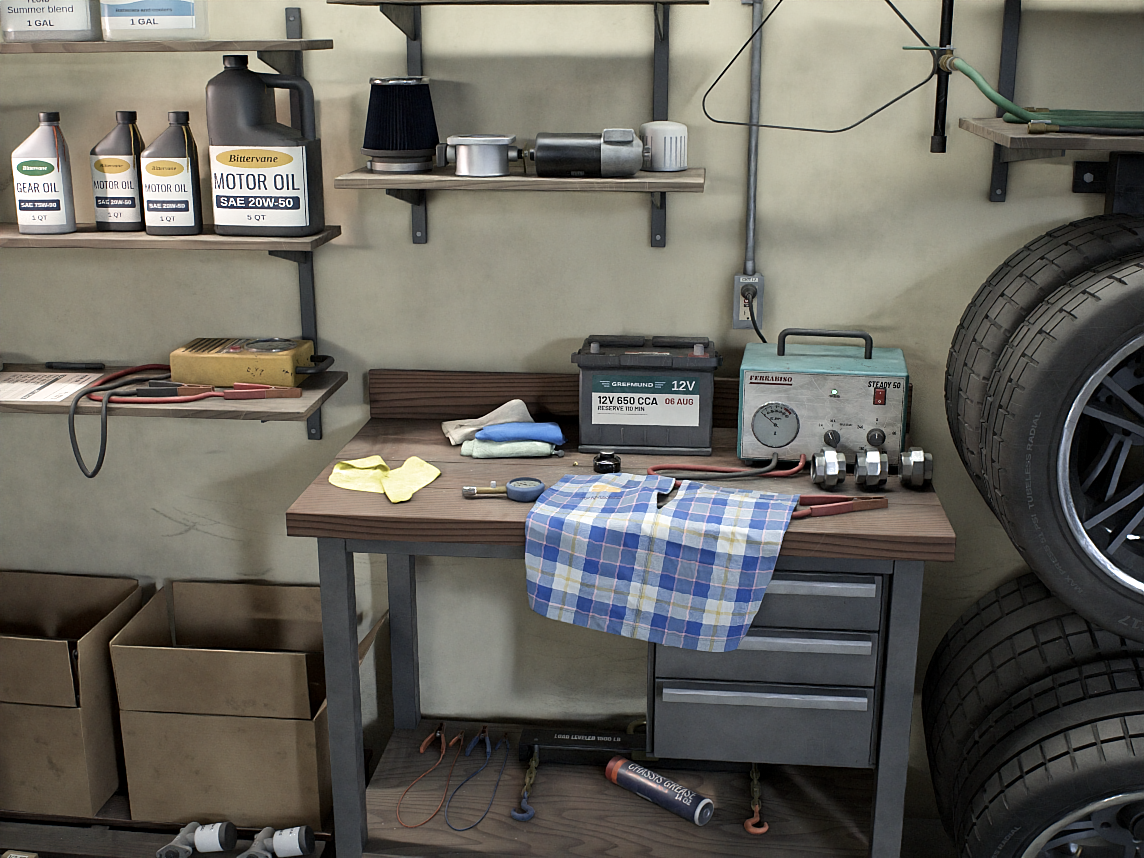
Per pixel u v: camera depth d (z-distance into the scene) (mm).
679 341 2612
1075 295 2119
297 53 2658
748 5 2558
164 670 2653
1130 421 2110
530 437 2557
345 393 2861
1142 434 2115
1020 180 2592
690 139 2639
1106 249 2240
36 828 2737
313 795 2713
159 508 2983
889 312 2691
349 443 2651
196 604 2958
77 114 2756
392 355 2827
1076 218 2601
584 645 2964
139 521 2998
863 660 2280
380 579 2973
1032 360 2100
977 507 2782
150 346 2880
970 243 2636
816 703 2276
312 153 2541
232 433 2915
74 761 2743
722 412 2743
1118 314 2022
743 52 2583
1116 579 2111
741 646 2262
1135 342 2033
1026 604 2542
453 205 2725
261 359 2638
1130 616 2116
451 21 2625
